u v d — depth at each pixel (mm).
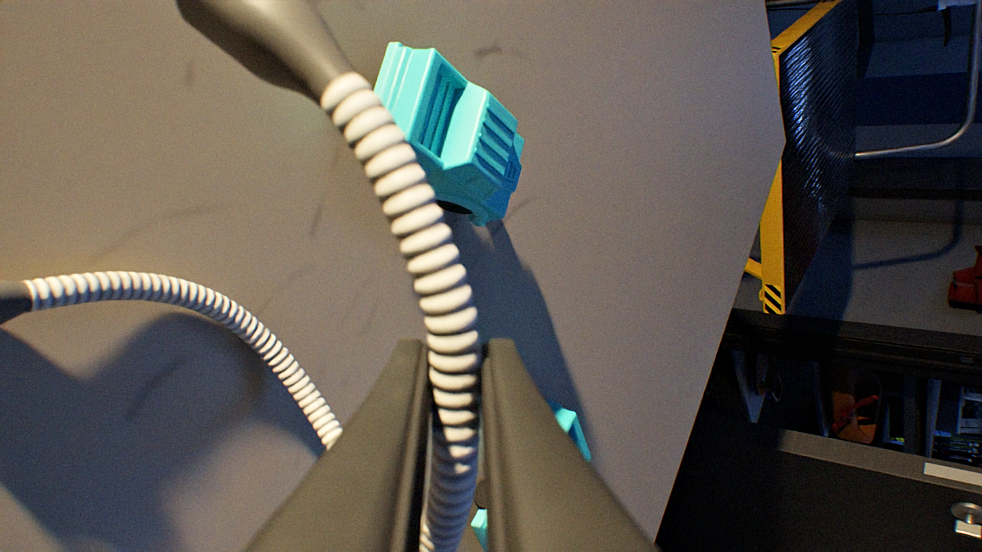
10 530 169
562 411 348
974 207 2525
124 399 190
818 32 1301
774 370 3383
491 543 68
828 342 2513
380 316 268
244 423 222
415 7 269
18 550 171
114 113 181
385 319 270
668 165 487
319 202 239
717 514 1559
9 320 156
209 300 199
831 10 1381
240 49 101
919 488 1130
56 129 170
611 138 413
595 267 410
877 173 2678
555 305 376
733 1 570
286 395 234
